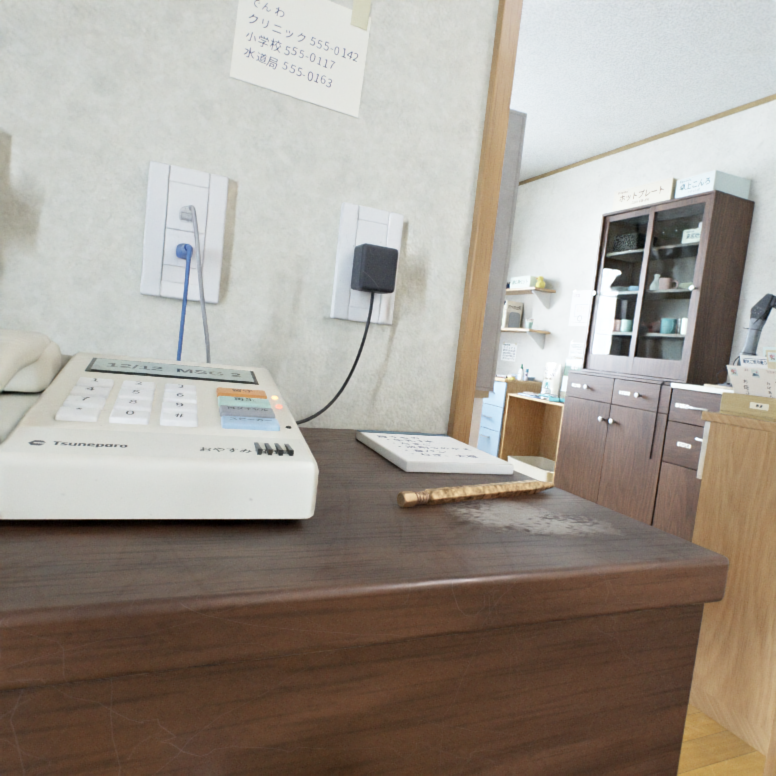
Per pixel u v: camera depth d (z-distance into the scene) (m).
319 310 0.602
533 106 3.455
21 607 0.171
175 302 0.545
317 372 0.609
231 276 0.562
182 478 0.250
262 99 0.554
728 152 3.217
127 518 0.244
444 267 0.655
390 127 0.610
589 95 3.235
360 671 0.225
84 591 0.185
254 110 0.553
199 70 0.529
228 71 0.539
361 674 0.225
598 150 4.044
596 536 0.307
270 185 0.567
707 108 3.235
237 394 0.349
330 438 0.514
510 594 0.240
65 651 0.173
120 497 0.242
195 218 0.473
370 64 0.593
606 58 2.829
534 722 0.265
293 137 0.570
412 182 0.627
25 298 0.496
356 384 0.629
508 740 0.260
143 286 0.524
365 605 0.213
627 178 3.875
